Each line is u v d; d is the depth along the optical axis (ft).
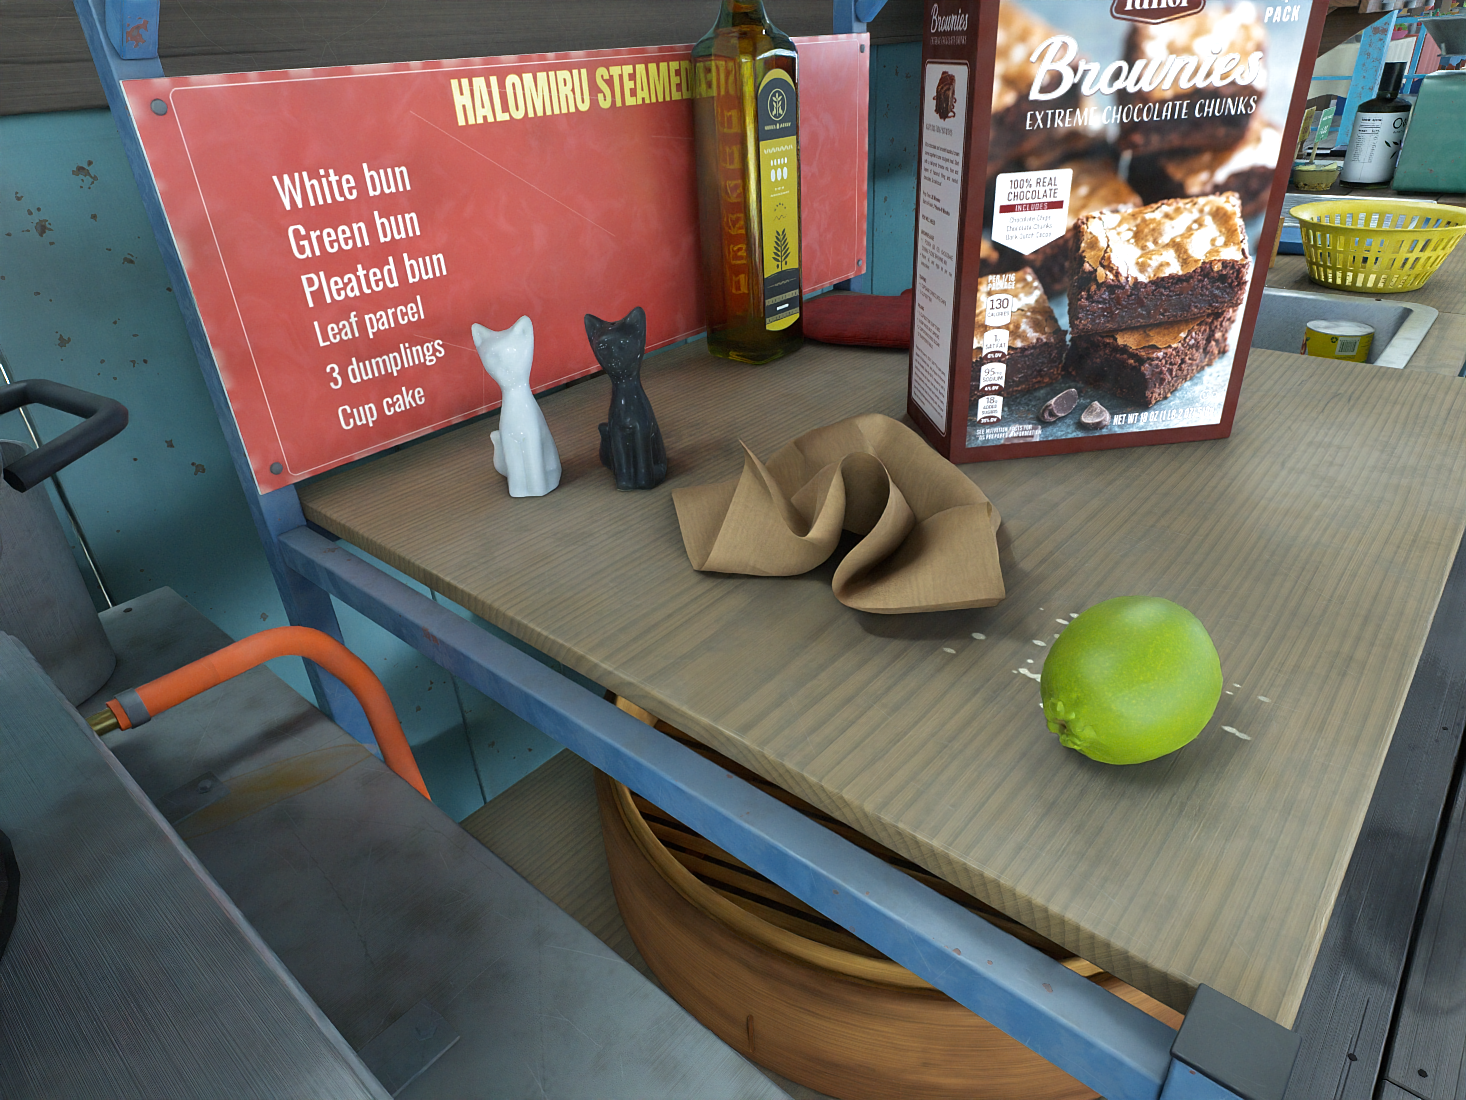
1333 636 1.361
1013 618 1.449
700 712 1.289
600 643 1.453
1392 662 1.300
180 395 2.323
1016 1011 0.958
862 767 1.174
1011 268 1.775
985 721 1.238
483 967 1.171
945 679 1.323
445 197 2.036
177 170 1.634
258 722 1.637
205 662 1.483
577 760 2.935
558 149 2.224
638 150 2.412
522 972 1.161
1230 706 1.237
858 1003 1.770
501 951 1.190
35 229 2.008
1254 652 1.338
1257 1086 0.787
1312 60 1.651
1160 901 0.972
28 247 2.008
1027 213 1.727
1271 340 4.207
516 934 1.212
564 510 1.882
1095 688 1.053
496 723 3.481
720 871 2.387
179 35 1.982
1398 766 4.923
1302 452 1.927
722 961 1.919
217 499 2.465
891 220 4.552
